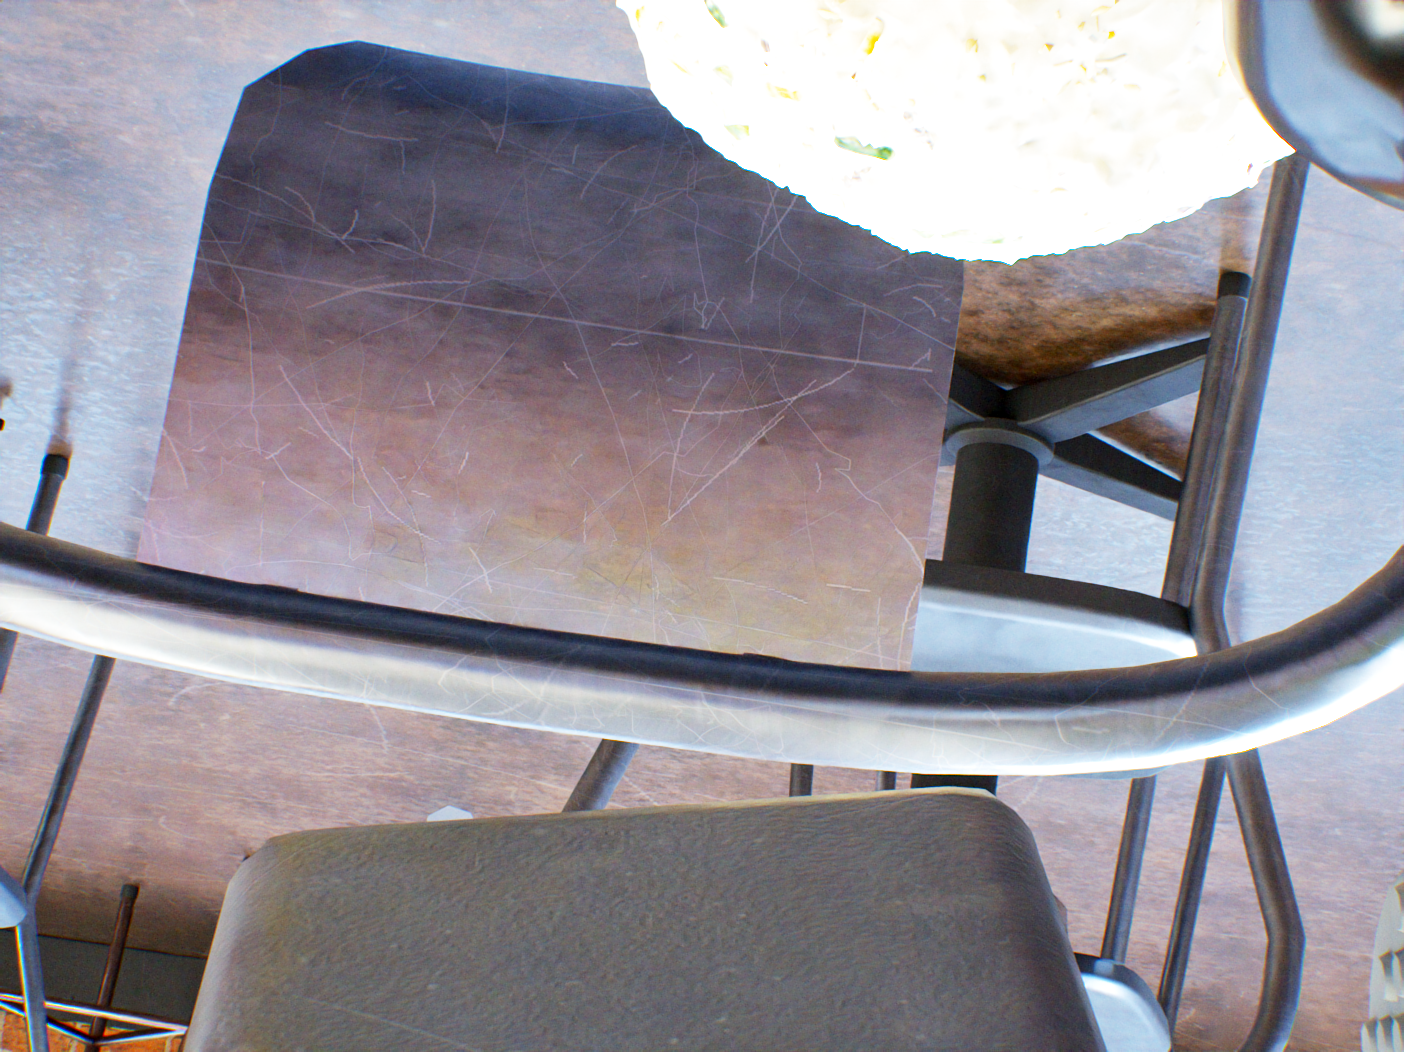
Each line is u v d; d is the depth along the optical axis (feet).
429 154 2.813
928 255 2.760
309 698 14.596
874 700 2.644
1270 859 7.223
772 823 0.421
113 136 9.463
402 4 8.448
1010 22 1.302
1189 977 16.852
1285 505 10.679
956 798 0.425
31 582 2.696
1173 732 2.629
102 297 10.612
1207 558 7.578
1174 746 2.637
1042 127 1.334
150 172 9.654
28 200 9.983
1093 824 14.503
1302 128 0.978
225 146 2.807
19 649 14.595
